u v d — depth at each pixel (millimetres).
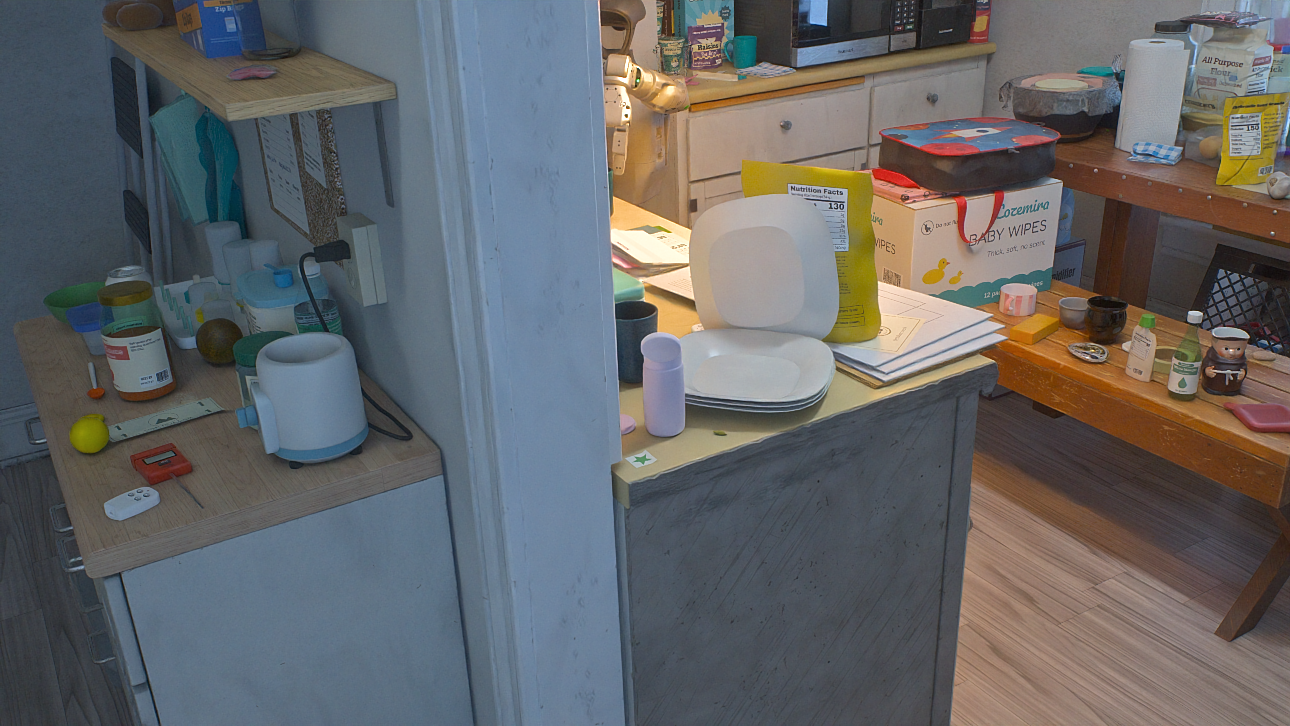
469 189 1198
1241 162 2812
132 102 2840
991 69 4241
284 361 1563
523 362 1289
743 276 1706
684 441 1485
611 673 1527
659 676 1545
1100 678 2412
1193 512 2980
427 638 1661
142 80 2748
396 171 1456
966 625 2586
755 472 1508
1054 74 3417
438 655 1682
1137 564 2779
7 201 3243
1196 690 2371
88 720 2415
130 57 3136
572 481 1383
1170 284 3820
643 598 1480
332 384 1497
